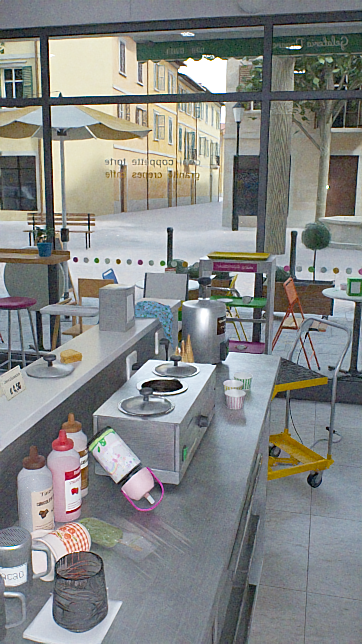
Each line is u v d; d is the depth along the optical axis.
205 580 1.064
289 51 5.268
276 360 2.432
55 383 1.453
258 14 4.083
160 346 2.273
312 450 3.700
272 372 2.273
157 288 4.538
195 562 1.115
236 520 1.262
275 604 2.324
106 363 1.687
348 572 2.523
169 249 10.508
